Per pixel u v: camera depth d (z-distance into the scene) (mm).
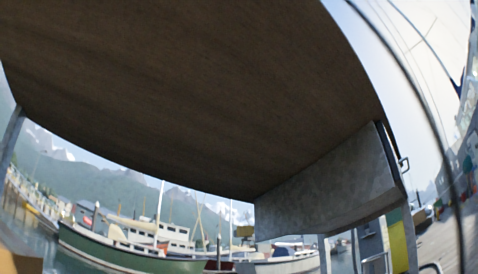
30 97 226
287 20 199
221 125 358
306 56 237
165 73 258
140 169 514
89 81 246
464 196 1507
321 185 438
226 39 222
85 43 189
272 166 492
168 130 367
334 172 409
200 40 221
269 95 298
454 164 2873
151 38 211
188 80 272
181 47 227
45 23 128
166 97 297
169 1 176
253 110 326
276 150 430
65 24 151
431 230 2277
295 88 284
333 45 218
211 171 513
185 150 427
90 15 160
